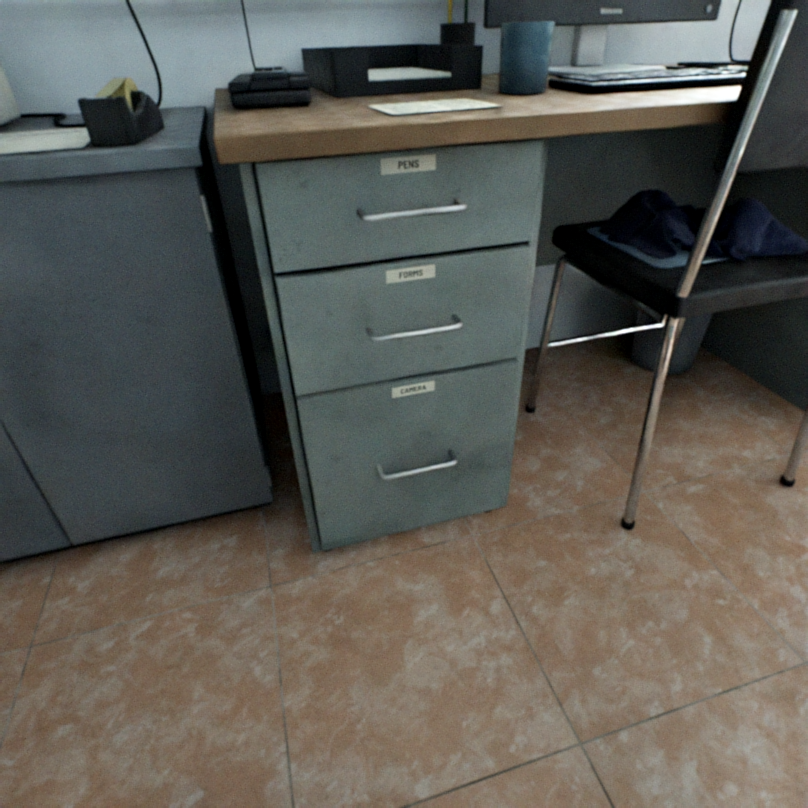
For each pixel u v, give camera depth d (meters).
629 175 1.376
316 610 0.940
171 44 1.032
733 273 0.889
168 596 0.972
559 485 1.180
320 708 0.803
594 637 0.885
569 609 0.928
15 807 0.710
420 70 1.038
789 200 1.261
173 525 1.111
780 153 0.712
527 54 0.772
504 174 0.694
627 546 1.037
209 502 1.030
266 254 0.680
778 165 0.723
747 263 0.924
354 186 0.649
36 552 0.980
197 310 0.821
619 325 1.743
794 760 0.730
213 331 0.846
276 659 0.868
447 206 0.662
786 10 0.598
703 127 1.361
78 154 0.660
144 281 0.776
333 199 0.651
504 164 0.687
